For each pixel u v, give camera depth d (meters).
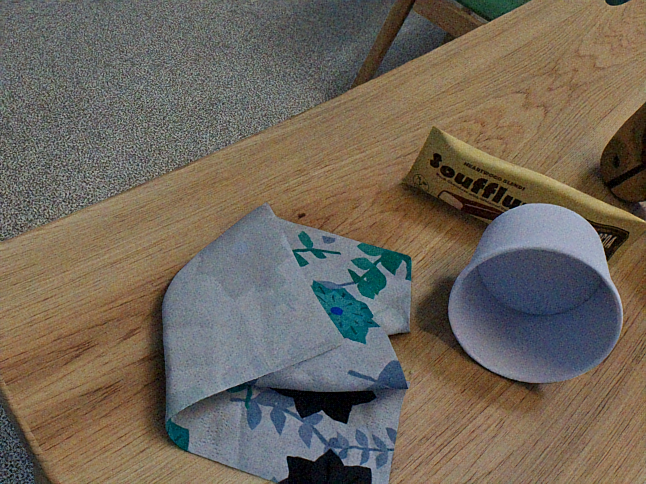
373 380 0.297
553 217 0.322
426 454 0.294
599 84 0.554
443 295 0.373
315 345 0.316
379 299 0.369
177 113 1.614
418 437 0.302
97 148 1.506
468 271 0.322
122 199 0.426
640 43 0.618
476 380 0.326
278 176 0.448
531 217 0.329
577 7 0.667
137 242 0.400
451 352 0.341
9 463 0.944
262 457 0.294
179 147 1.523
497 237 0.330
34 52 1.769
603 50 0.601
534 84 0.548
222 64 1.777
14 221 1.329
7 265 0.381
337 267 0.379
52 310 0.359
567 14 0.652
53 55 1.764
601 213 0.354
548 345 0.329
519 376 0.320
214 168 0.452
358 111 0.506
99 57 1.769
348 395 0.321
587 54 0.593
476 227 0.416
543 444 0.293
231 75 1.742
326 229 0.413
